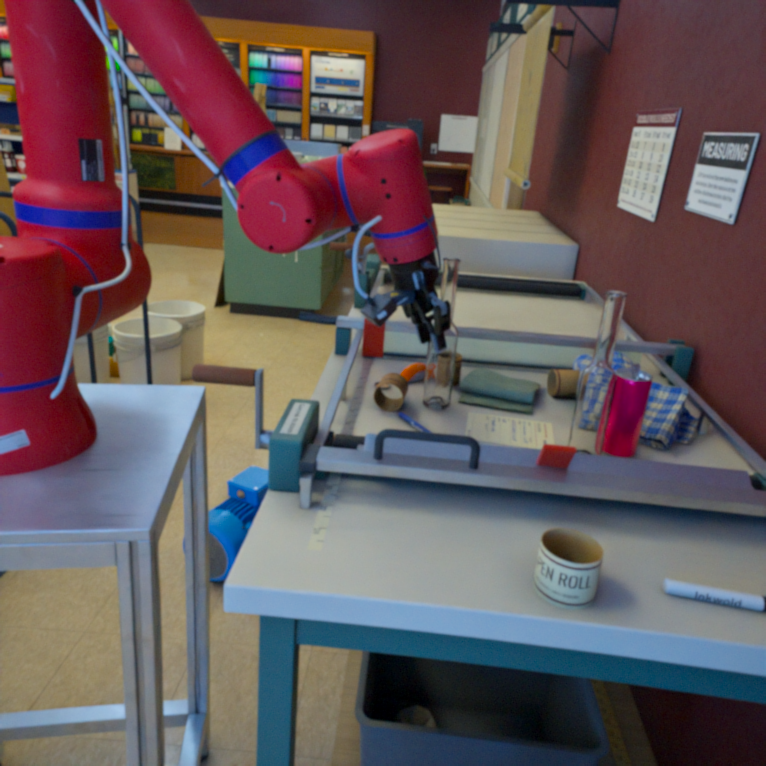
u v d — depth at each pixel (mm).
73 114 959
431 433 817
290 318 4740
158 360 3116
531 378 1327
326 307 5092
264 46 8312
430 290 1025
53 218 982
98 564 817
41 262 867
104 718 1433
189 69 788
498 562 755
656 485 824
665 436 1059
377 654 1318
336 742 1271
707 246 1333
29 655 1758
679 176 1520
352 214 952
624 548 801
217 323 4505
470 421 1109
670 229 1537
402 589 699
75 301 944
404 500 862
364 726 1002
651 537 828
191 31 787
